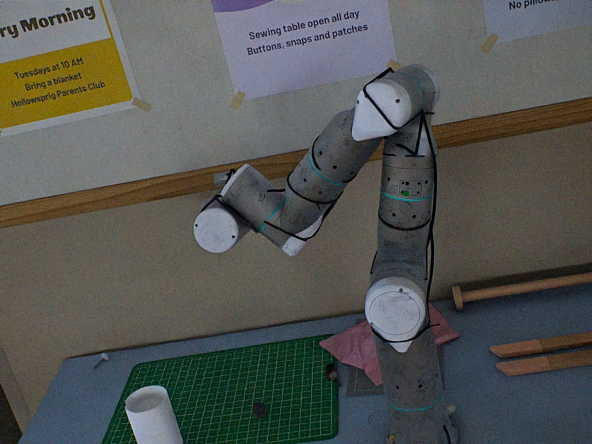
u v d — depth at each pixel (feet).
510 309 6.928
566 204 6.943
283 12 6.362
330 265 7.298
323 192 5.029
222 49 6.513
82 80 6.670
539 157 6.776
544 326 6.580
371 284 5.078
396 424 5.436
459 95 6.583
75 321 7.677
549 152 6.753
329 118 6.716
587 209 6.954
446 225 7.078
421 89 4.644
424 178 4.863
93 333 7.725
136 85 6.667
